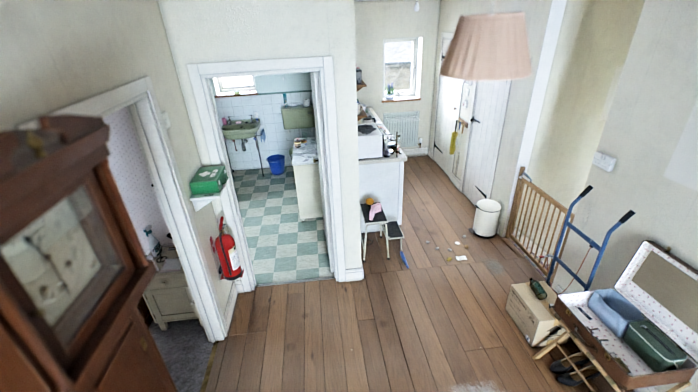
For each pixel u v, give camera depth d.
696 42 1.709
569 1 2.716
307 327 2.803
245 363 2.536
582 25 2.813
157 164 1.988
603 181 2.346
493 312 2.853
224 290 2.855
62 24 1.238
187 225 2.205
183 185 2.198
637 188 2.098
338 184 2.759
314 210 4.149
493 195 3.865
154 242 2.704
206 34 2.170
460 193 4.701
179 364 2.553
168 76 2.118
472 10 3.968
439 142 5.425
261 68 2.286
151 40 1.931
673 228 1.903
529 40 2.995
